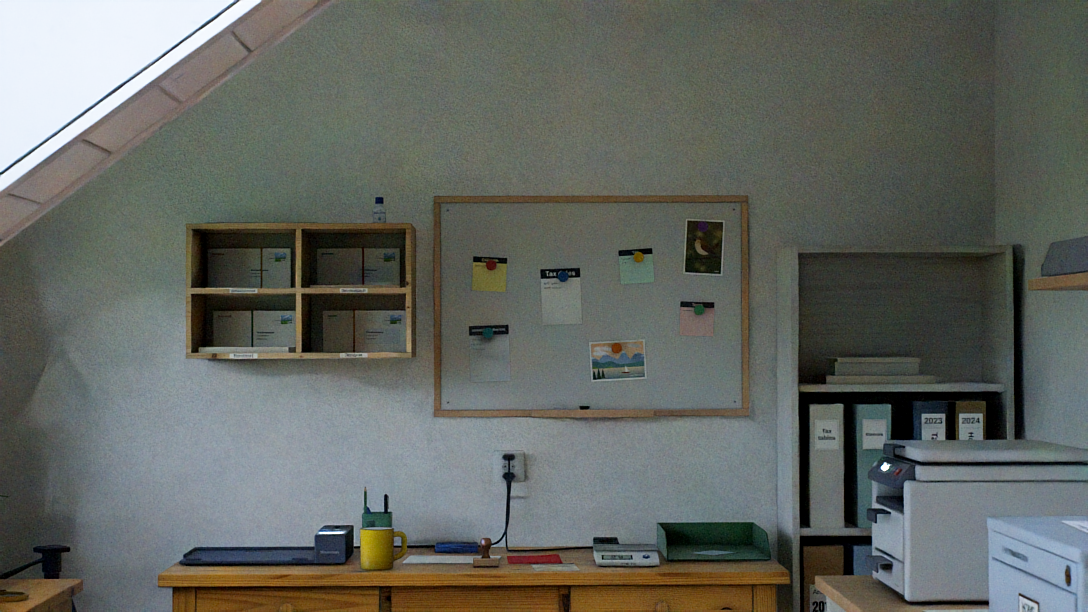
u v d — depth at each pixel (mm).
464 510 5239
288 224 4997
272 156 5250
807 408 5008
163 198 5244
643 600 4647
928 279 5229
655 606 4621
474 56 5262
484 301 5238
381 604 4659
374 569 4677
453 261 5239
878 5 5278
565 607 4664
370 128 5255
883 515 4268
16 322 5233
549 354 5238
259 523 5231
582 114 5263
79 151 2508
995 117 5268
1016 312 5055
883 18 5278
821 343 5222
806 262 5225
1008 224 5134
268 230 5074
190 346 4988
